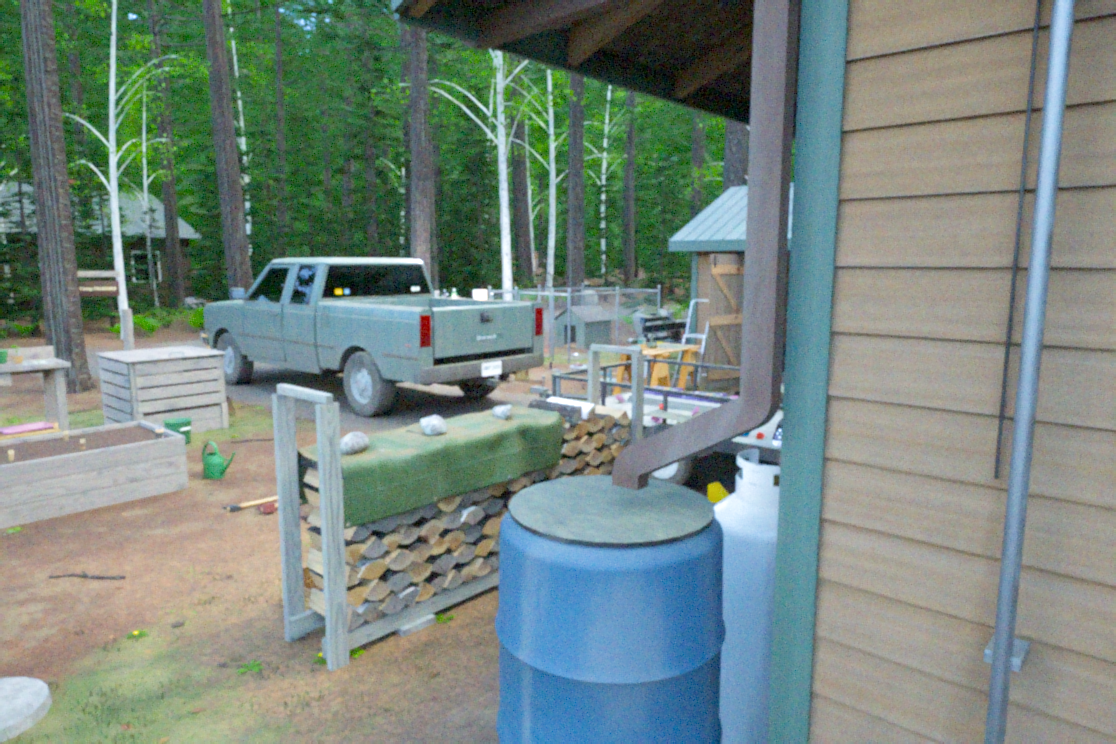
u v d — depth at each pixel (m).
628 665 1.637
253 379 11.495
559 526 1.708
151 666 3.336
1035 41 1.286
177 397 7.742
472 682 3.217
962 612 1.475
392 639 3.582
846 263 1.553
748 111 3.309
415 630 3.655
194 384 7.838
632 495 1.928
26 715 2.895
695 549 1.688
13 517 5.094
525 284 28.830
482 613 3.850
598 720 1.658
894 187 1.476
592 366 5.109
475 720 2.950
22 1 9.475
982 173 1.372
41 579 4.246
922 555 1.521
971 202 1.395
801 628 1.696
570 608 1.640
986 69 1.354
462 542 3.962
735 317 10.719
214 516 5.305
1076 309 1.301
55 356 10.130
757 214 1.594
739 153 15.931
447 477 3.700
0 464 5.201
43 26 9.593
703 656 1.721
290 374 12.018
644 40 2.529
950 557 1.487
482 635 3.622
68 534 4.947
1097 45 1.245
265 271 10.216
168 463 5.833
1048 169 1.215
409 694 3.126
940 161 1.419
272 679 3.235
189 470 6.472
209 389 7.962
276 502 5.617
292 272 9.731
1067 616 1.359
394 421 8.490
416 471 3.527
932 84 1.415
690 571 1.666
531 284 28.910
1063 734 1.386
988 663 1.456
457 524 3.819
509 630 1.781
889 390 1.524
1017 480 1.292
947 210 1.423
